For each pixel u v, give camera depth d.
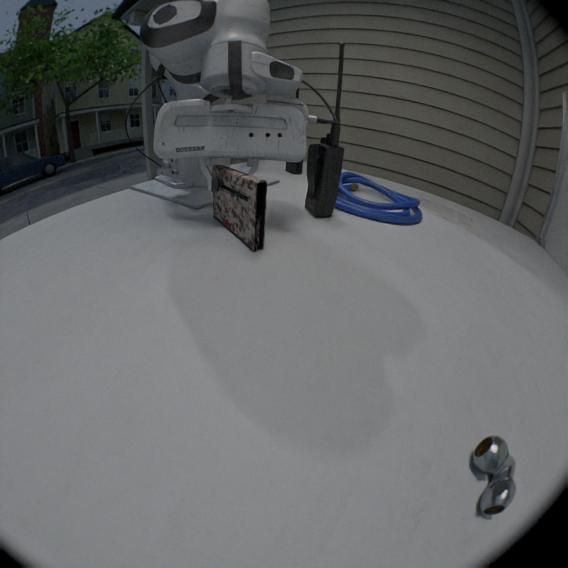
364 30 0.777
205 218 0.359
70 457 0.070
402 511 0.053
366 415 0.111
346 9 0.738
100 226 0.331
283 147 0.266
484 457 0.052
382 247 0.300
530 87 0.326
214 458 0.091
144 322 0.172
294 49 1.058
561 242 0.290
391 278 0.236
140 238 0.296
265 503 0.070
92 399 0.108
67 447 0.075
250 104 1.431
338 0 0.718
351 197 0.468
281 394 0.127
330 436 0.102
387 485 0.070
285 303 0.200
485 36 0.355
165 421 0.106
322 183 0.342
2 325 0.134
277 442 0.101
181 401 0.119
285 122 0.256
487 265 0.270
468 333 0.157
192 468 0.085
